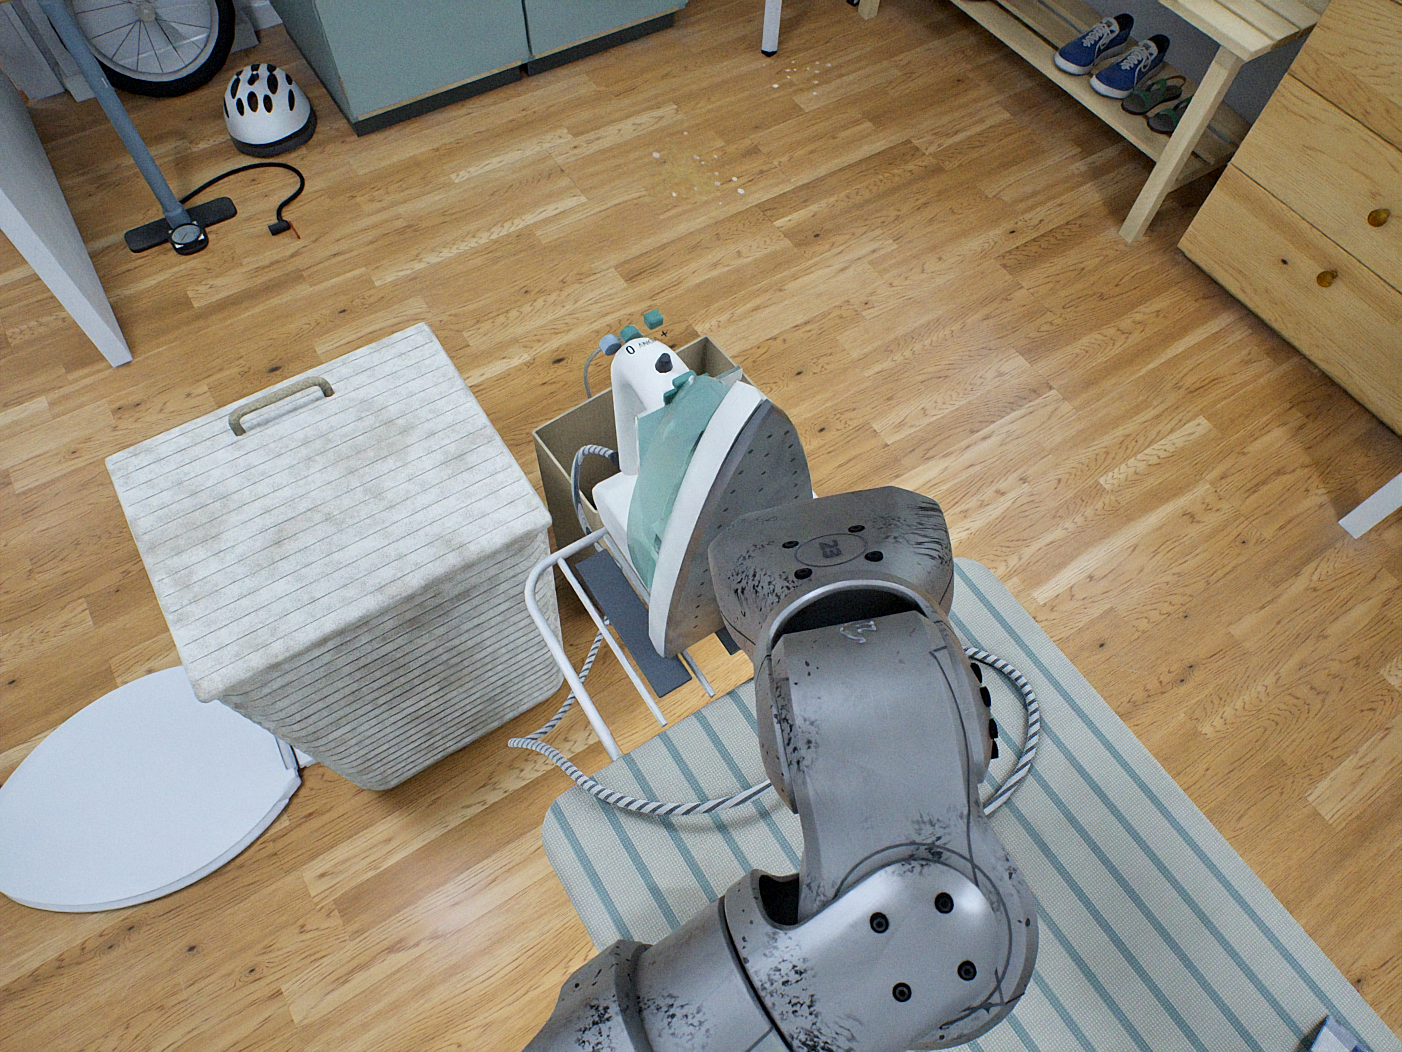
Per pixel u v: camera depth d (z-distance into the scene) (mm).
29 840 1353
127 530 1656
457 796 1444
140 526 1007
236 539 1000
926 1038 213
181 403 1798
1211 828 595
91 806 1378
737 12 2500
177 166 2130
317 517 1020
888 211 2131
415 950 1333
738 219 2101
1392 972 1359
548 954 1337
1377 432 1860
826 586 257
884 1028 207
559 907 1369
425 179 2133
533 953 1337
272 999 1296
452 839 1412
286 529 1012
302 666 978
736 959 219
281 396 1056
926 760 211
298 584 976
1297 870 1429
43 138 2165
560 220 2081
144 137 2177
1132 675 1582
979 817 216
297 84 2172
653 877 568
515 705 1449
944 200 2156
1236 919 567
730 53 2408
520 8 2110
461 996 1306
